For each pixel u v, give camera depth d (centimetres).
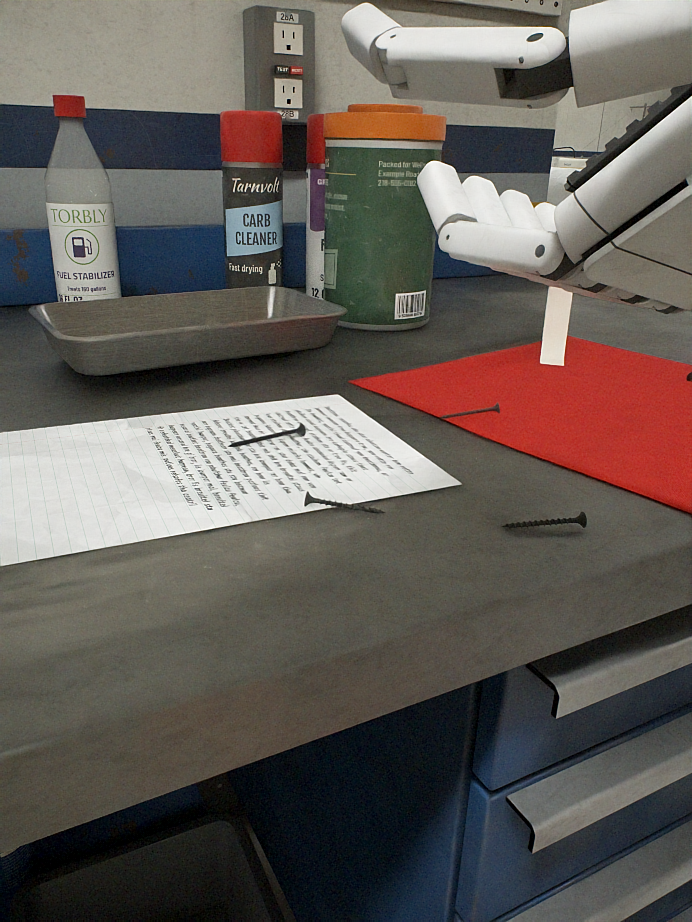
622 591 33.6
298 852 69.6
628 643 38.0
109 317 64.3
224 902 91.2
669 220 19.1
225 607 29.1
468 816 41.5
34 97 76.5
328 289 74.8
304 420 48.9
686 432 48.6
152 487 38.8
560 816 39.1
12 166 77.8
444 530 35.5
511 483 40.7
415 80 19.7
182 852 87.6
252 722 26.0
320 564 32.3
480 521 36.4
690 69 16.1
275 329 59.2
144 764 24.4
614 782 41.0
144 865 85.7
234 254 79.5
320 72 89.2
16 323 73.0
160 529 34.6
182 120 83.9
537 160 108.3
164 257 85.7
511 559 33.1
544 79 17.3
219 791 123.8
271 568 31.9
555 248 22.0
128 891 85.7
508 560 33.0
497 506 38.0
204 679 25.2
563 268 22.6
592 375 60.6
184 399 52.6
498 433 47.4
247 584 30.7
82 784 23.5
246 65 84.0
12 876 83.2
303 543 34.0
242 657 26.3
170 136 84.0
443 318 80.2
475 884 42.1
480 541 34.6
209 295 68.7
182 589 30.2
